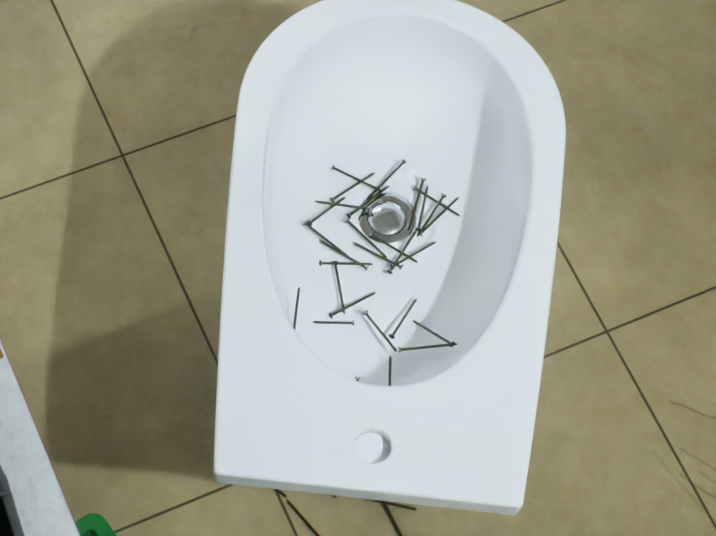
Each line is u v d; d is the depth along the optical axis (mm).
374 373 1788
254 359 1657
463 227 1881
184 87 2242
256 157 1751
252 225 1718
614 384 2111
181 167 2192
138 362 2074
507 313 1699
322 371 1657
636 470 2065
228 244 1707
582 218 2206
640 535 2031
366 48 1889
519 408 1657
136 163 2189
